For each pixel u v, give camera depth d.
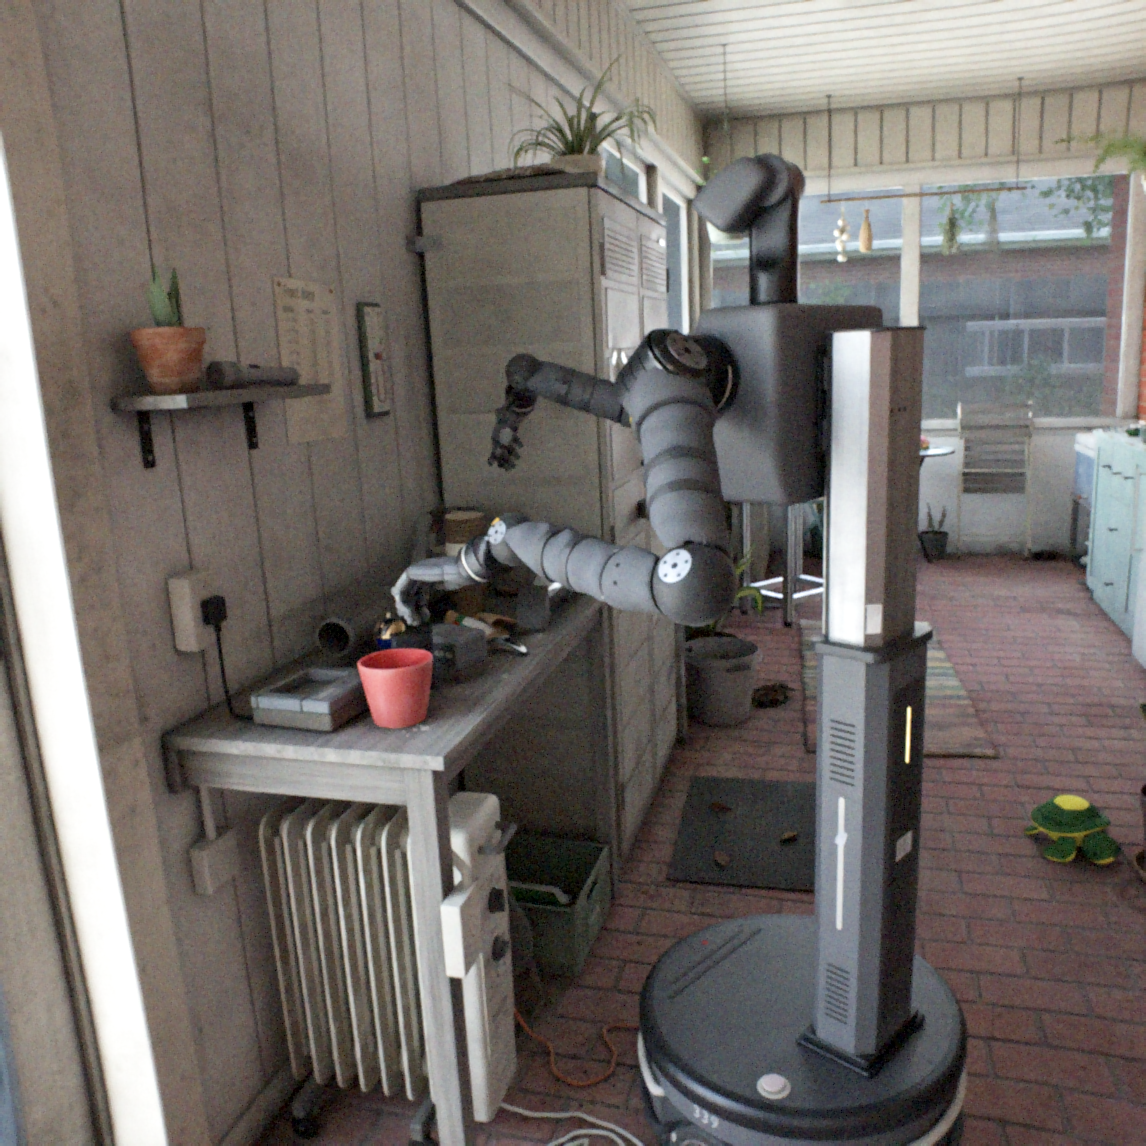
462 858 1.481
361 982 1.627
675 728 3.134
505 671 1.650
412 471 2.239
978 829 2.636
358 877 1.616
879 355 1.223
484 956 1.537
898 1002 1.459
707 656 3.618
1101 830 2.468
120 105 1.326
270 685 1.484
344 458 1.941
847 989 1.416
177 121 1.441
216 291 1.545
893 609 1.316
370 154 2.022
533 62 2.985
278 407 1.718
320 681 1.552
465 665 1.597
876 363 1.225
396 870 1.555
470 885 1.398
